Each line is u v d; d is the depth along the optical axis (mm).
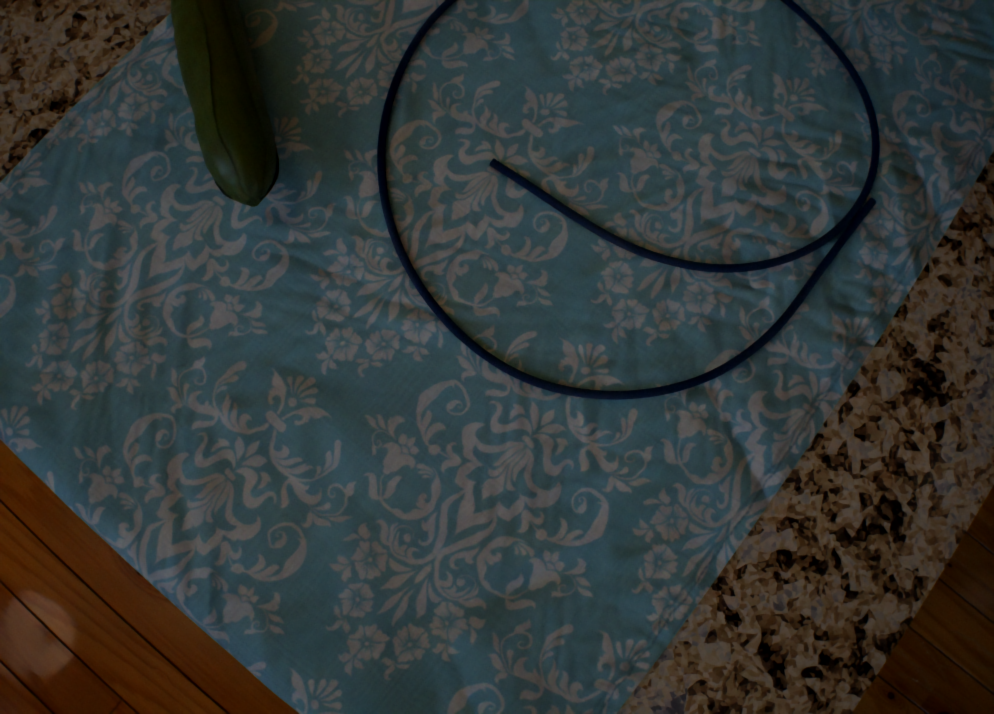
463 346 401
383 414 393
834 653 372
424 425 392
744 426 394
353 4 443
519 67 436
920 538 384
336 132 425
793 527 385
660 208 419
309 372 397
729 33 443
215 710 1217
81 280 406
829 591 378
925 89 439
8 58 436
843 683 369
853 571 380
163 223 413
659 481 388
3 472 1291
